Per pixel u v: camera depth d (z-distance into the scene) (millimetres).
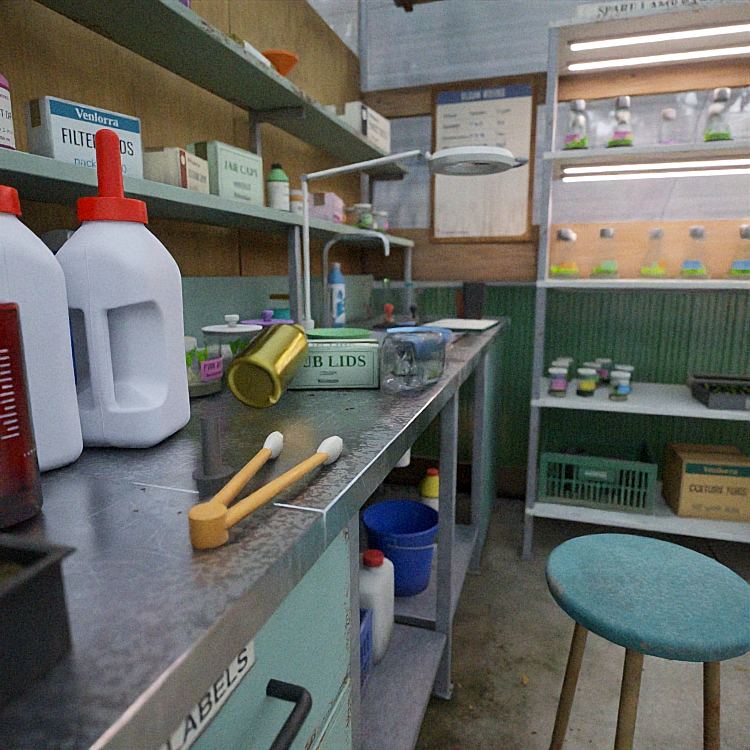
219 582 323
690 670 1432
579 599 767
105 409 552
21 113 875
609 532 2210
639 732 1238
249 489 464
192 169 997
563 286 1803
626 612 737
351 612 595
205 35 970
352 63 2245
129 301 529
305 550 390
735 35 1718
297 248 1331
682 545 2099
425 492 1730
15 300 456
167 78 1198
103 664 254
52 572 249
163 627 282
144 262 538
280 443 542
